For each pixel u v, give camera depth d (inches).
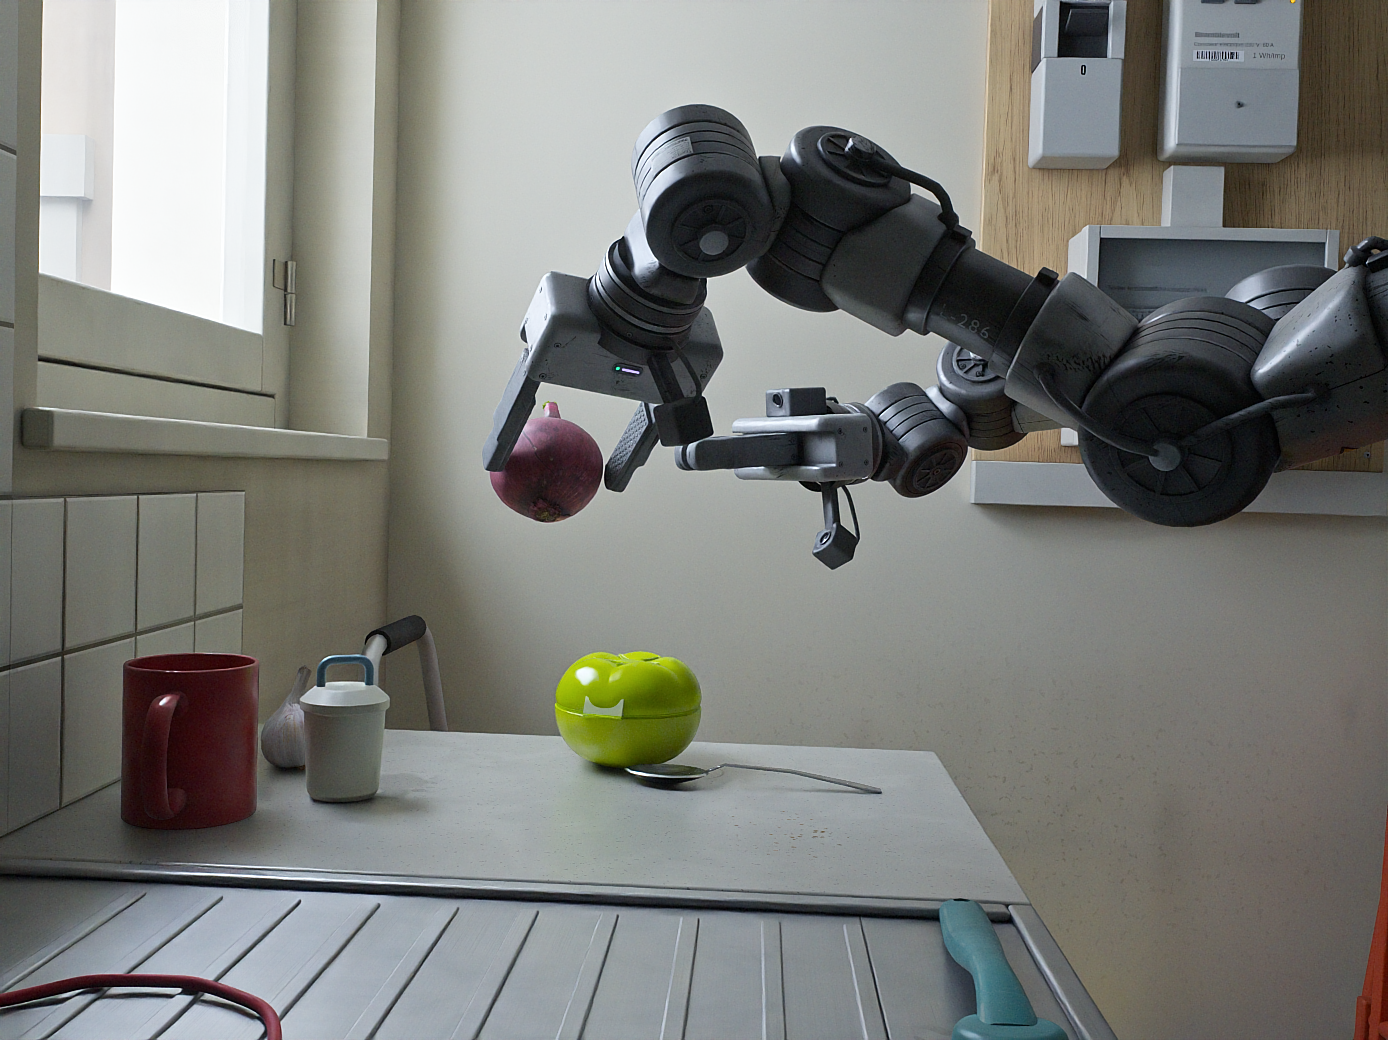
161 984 22.90
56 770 33.38
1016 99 61.34
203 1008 22.37
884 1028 22.21
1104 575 62.42
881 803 36.88
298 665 51.91
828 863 31.01
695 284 29.08
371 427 60.67
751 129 62.63
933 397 42.10
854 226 28.42
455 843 31.73
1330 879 62.32
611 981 24.09
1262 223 60.94
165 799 30.70
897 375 62.63
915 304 28.48
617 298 29.70
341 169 59.72
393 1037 21.46
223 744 32.50
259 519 47.34
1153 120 61.05
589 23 62.86
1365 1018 59.21
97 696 35.35
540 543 63.75
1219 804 62.47
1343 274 24.92
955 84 62.08
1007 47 61.29
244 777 33.11
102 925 26.16
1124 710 62.57
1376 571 61.78
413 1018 22.22
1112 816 62.75
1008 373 27.93
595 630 63.74
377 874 29.30
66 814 33.24
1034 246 61.50
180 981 22.85
